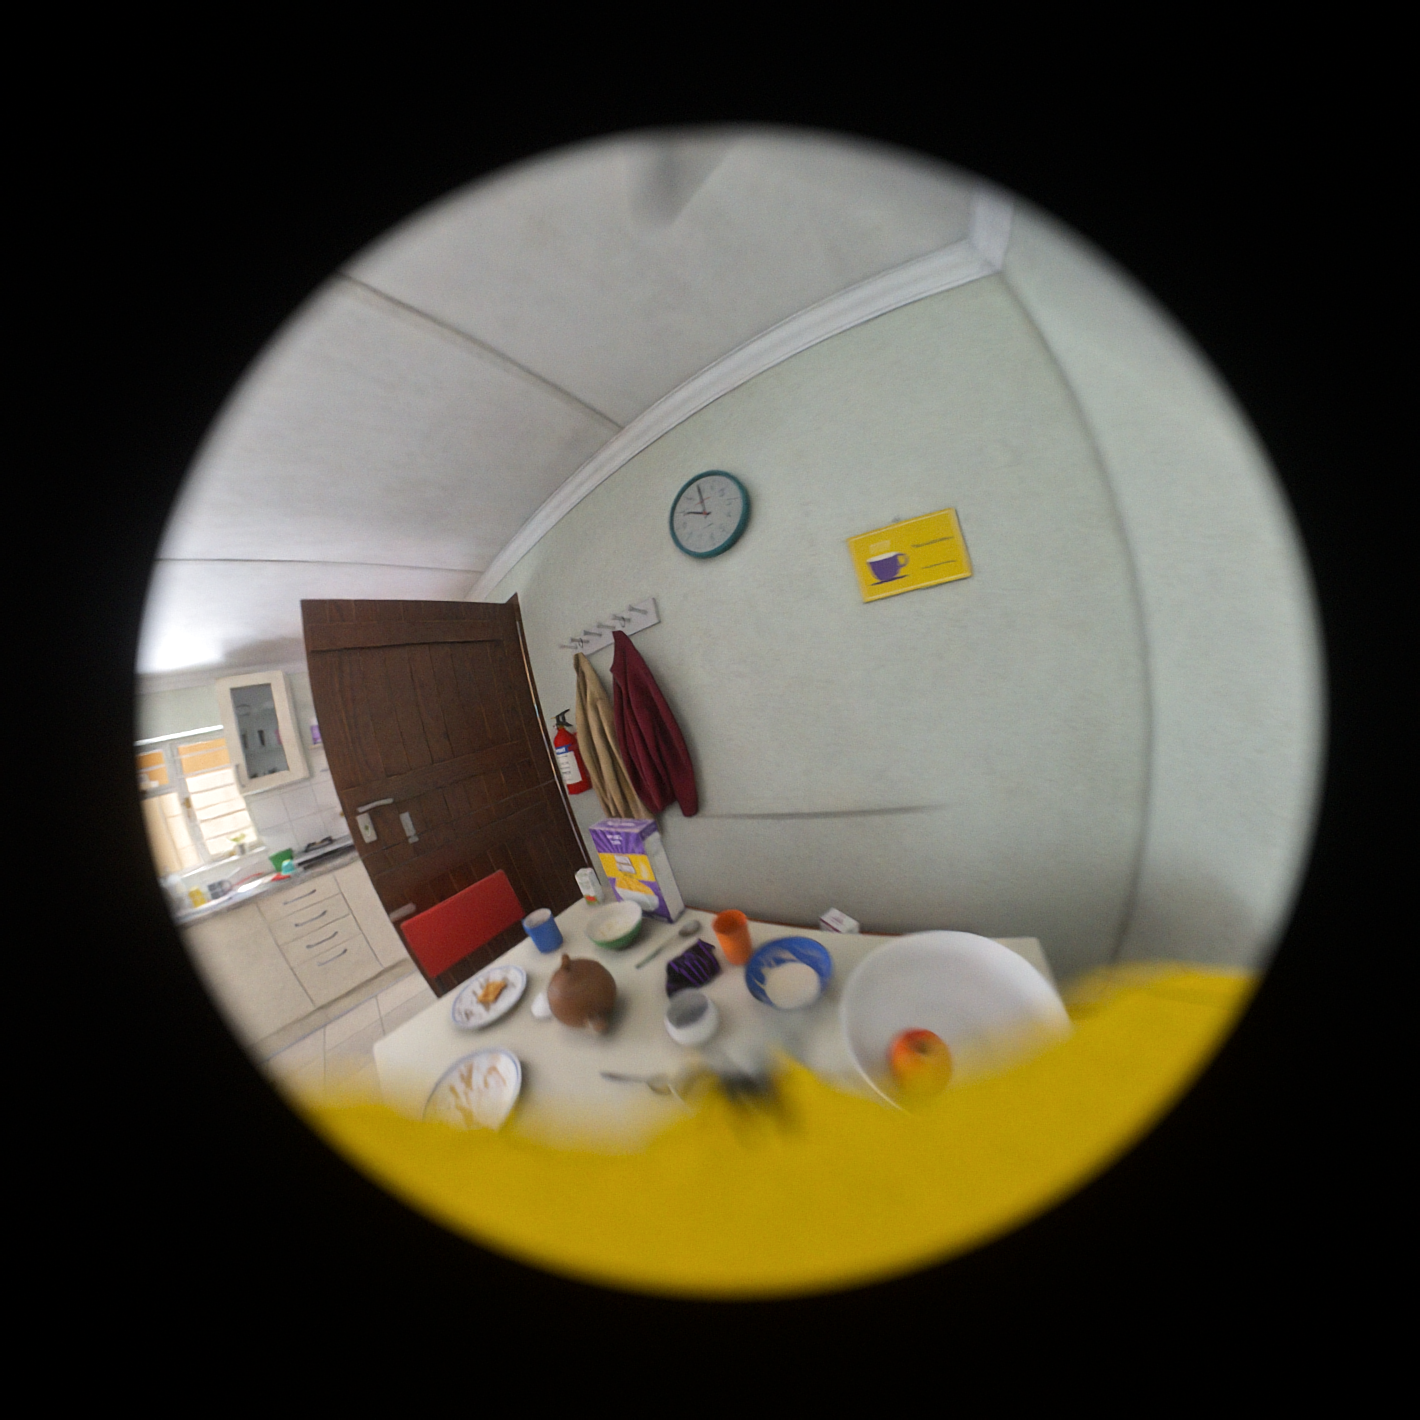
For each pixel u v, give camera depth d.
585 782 1.318
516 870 1.237
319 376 0.297
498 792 1.252
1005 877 0.663
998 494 0.527
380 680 0.888
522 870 1.261
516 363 0.516
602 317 0.475
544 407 0.681
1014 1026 0.262
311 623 0.681
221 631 0.715
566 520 1.160
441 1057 0.351
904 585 0.667
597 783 1.168
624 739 1.032
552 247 0.294
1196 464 0.210
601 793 1.183
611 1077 0.344
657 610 1.014
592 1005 0.428
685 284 0.440
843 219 0.311
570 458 0.928
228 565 0.515
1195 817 0.327
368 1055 0.731
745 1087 0.058
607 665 1.182
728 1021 0.435
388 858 0.809
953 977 0.372
